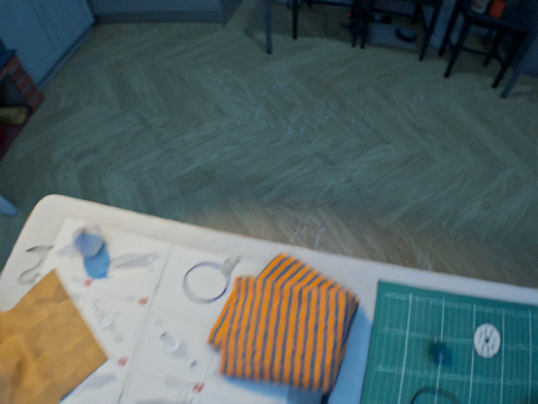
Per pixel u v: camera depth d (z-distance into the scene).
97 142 1.583
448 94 1.683
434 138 1.519
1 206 1.277
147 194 1.408
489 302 0.411
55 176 1.487
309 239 1.279
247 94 1.700
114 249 0.473
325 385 0.347
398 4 2.033
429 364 0.377
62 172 1.497
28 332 0.405
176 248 0.472
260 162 1.470
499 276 1.160
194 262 0.461
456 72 1.788
